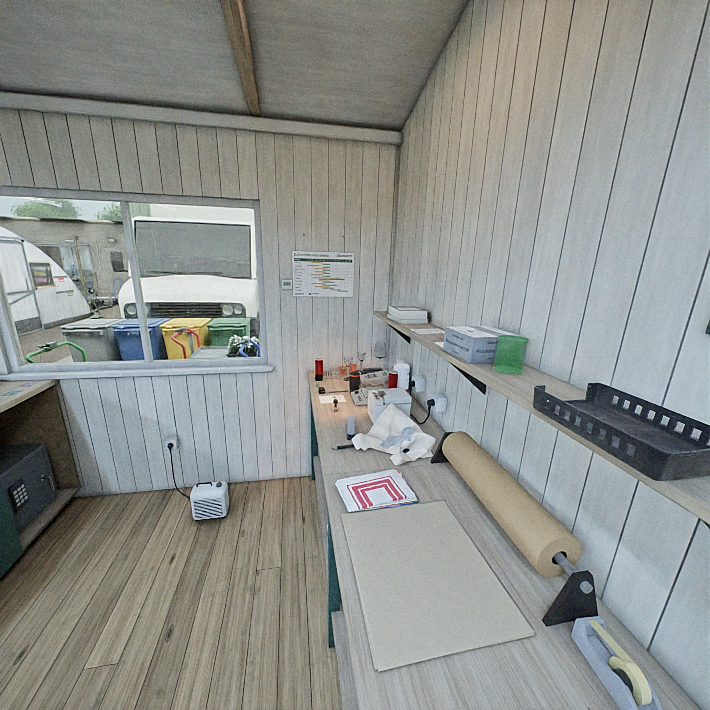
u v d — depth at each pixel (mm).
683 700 598
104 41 1405
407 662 644
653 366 654
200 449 2392
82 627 1502
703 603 582
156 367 2203
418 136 1790
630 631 713
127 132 1800
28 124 1712
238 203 2023
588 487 808
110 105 1722
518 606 760
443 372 1573
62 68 1536
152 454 2335
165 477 2402
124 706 1240
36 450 2027
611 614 747
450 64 1421
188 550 1919
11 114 1689
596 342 776
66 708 1229
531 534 784
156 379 2196
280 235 2092
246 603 1629
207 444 2392
